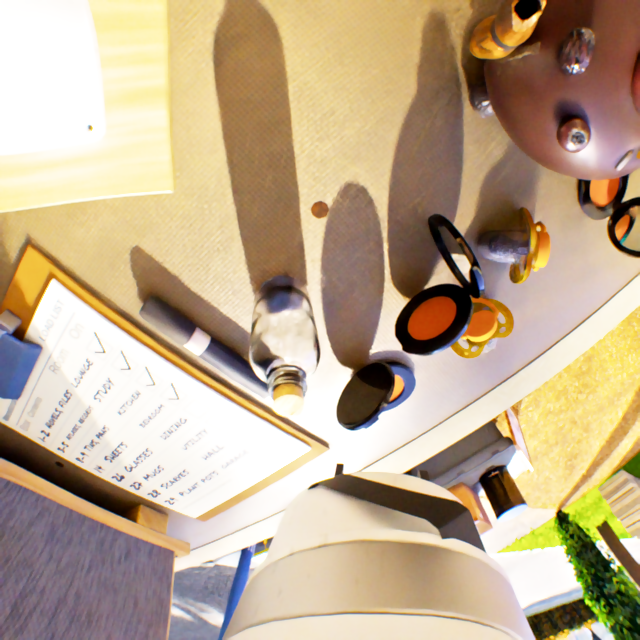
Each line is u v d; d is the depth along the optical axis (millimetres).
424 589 52
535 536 3707
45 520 256
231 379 275
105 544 293
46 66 105
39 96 111
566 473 2713
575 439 2336
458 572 58
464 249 177
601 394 2027
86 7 117
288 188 199
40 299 204
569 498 3263
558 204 227
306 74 163
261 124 176
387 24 151
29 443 290
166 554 346
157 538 353
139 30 128
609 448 2673
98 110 141
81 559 261
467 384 322
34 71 101
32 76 101
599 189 218
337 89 170
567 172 140
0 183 152
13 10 88
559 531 3226
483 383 326
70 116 139
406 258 237
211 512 389
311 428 323
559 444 2299
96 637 229
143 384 256
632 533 2788
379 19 149
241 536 444
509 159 204
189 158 179
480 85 162
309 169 194
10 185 154
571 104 105
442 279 251
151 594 293
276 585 61
